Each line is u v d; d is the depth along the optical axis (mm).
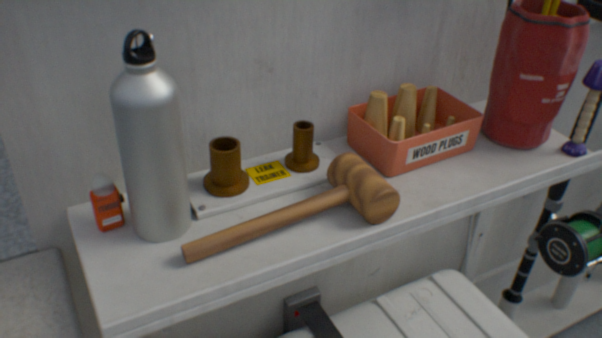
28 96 680
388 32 905
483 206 834
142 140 639
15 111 682
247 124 864
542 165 922
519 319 1599
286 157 875
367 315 1127
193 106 800
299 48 837
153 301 647
